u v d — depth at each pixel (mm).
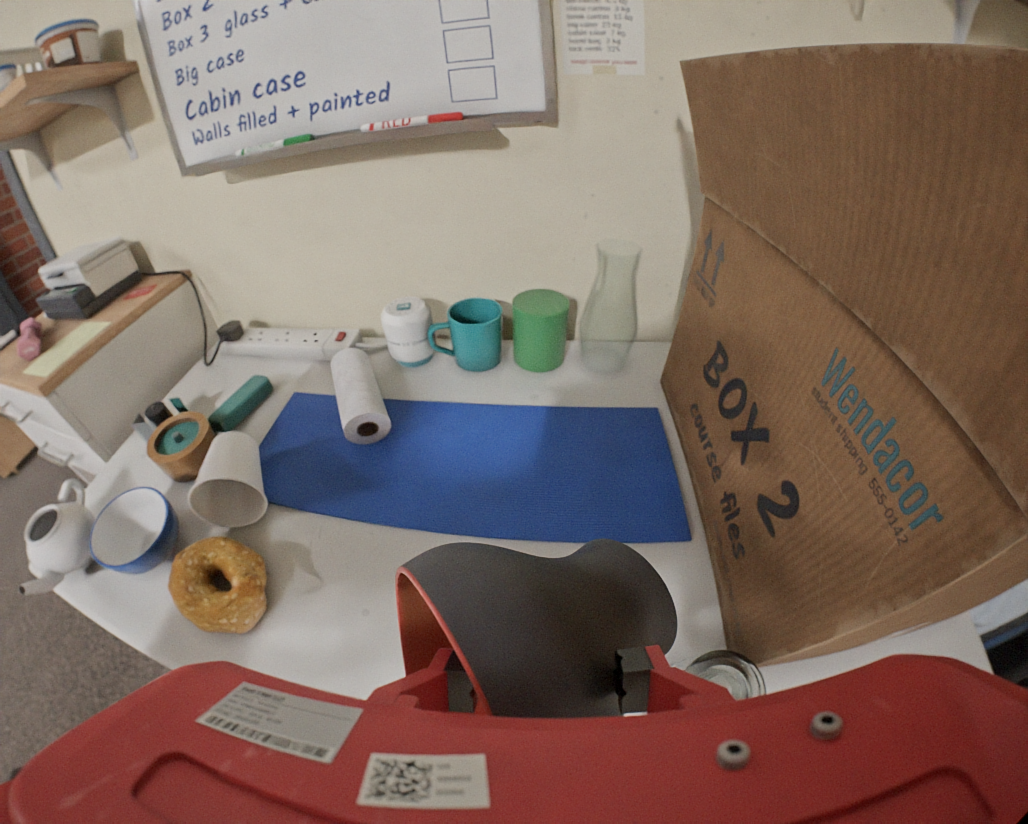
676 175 460
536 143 478
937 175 76
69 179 632
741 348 294
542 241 565
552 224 545
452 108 457
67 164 608
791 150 174
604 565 149
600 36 373
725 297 325
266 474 455
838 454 161
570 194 512
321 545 372
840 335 169
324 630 292
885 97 88
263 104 486
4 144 493
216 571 326
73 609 801
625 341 645
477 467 438
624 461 413
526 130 470
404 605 172
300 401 570
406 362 615
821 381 185
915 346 107
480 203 547
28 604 776
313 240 635
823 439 177
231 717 55
